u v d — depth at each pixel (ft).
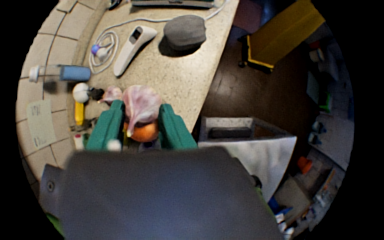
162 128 0.304
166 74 0.665
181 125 0.255
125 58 0.592
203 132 1.860
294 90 2.575
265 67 2.523
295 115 2.742
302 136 2.749
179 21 0.411
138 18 0.583
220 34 0.538
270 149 1.194
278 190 3.155
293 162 3.040
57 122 0.683
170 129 0.232
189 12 0.531
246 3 2.111
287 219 1.293
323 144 1.475
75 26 0.384
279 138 1.155
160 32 0.607
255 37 1.915
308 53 1.771
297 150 2.911
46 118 0.459
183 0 0.437
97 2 0.388
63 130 0.819
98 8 0.476
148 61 0.669
